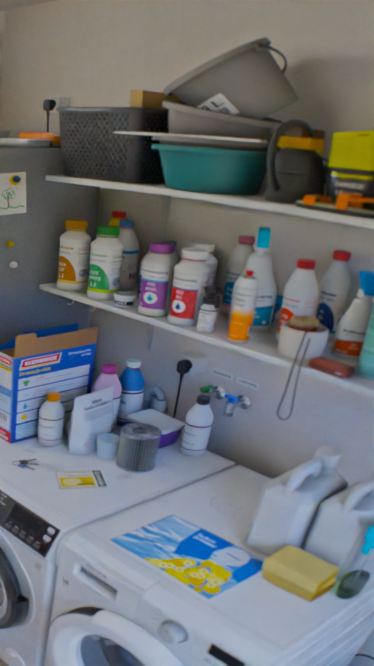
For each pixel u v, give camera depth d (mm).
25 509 1640
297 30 1439
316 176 1332
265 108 1365
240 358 1882
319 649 1255
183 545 1457
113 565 1405
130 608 1351
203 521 1558
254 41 1299
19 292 2069
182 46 1739
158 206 1994
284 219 1653
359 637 1470
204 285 1615
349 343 1414
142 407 2261
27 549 1639
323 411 1686
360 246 1496
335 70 1400
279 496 1340
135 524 1551
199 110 1388
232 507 1618
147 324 2155
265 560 1296
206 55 1686
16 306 2084
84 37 2031
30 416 1968
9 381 1893
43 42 2193
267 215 1692
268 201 1394
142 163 1666
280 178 1345
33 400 1949
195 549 1439
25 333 1942
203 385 2019
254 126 1391
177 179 1529
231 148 1424
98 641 1606
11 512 1672
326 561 1290
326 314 1533
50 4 2106
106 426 1922
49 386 1962
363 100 1371
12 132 2466
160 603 1282
